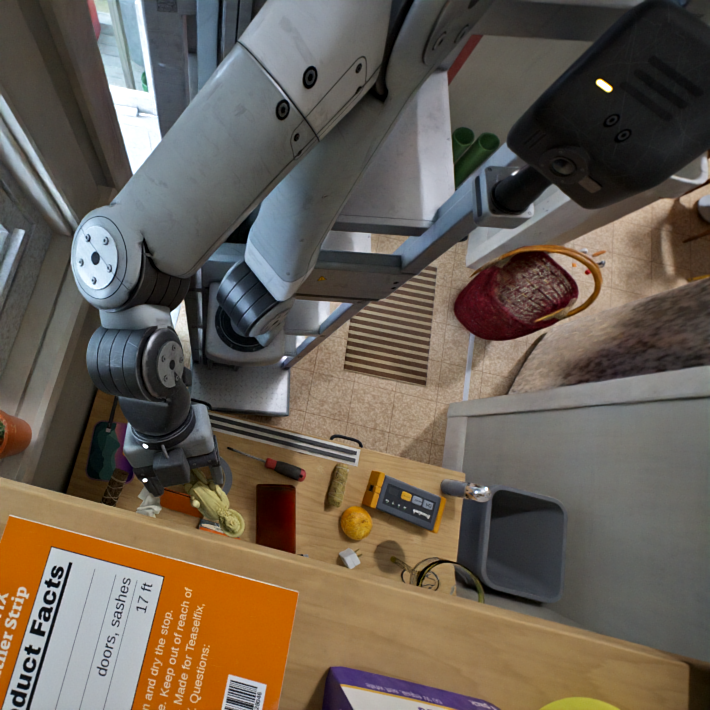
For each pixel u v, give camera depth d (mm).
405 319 1717
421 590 217
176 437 274
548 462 1125
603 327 1380
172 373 237
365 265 525
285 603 180
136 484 701
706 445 782
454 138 1474
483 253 1667
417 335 1703
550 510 1040
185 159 167
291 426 1622
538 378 1503
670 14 198
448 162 525
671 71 203
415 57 157
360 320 1715
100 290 201
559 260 1786
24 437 445
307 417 1630
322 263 526
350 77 154
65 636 176
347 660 202
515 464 1240
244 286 442
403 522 691
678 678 201
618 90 214
